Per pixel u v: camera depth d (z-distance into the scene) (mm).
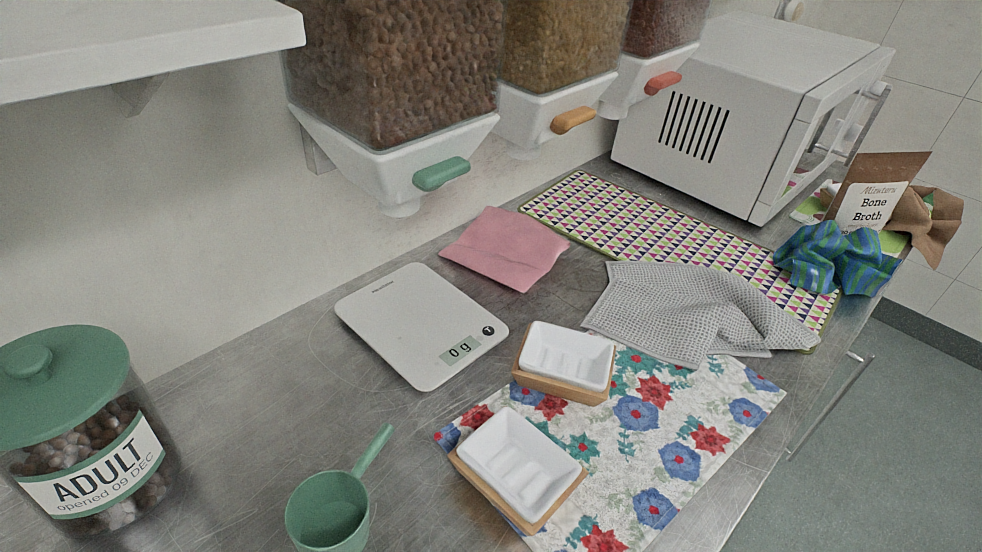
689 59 986
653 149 1118
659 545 563
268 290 752
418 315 780
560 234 991
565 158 1149
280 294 771
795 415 704
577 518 576
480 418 666
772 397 719
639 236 994
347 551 508
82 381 467
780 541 1491
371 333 747
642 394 710
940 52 1745
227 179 627
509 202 1066
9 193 484
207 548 534
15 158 475
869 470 1681
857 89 1026
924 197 1084
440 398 692
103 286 586
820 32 1180
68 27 301
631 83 827
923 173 1915
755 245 995
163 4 347
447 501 586
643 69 793
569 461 575
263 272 731
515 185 1063
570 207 1058
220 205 637
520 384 700
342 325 781
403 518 569
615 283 869
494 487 546
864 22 1852
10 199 487
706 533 576
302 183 704
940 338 2094
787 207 1116
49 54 272
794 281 905
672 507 591
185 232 623
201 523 552
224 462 606
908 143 1909
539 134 723
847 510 1574
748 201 1020
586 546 553
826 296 892
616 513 582
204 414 652
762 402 711
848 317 861
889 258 923
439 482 603
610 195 1102
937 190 1072
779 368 767
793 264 893
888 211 936
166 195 586
